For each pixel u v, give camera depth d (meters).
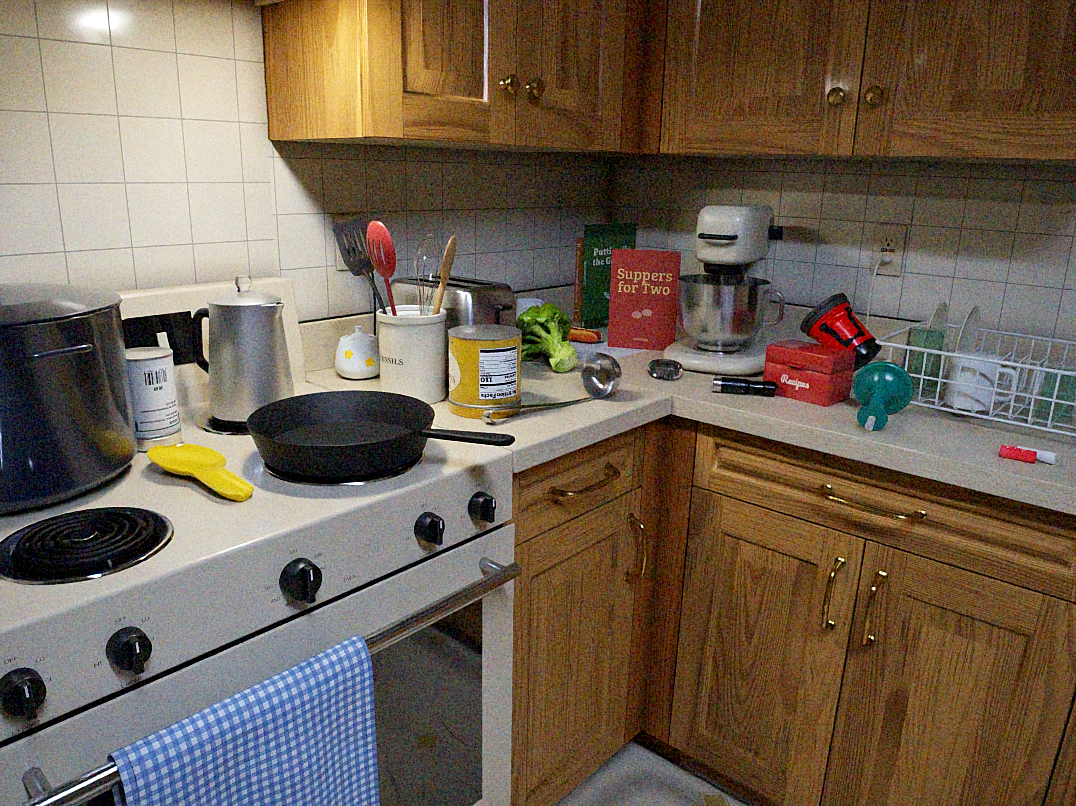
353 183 1.624
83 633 0.745
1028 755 1.217
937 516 1.245
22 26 1.130
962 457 1.194
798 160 1.897
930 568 1.268
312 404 1.221
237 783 0.832
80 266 1.264
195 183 1.378
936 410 1.441
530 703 1.423
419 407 1.198
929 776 1.337
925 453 1.209
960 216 1.683
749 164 1.983
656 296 1.843
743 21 1.605
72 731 0.749
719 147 1.698
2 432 0.863
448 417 1.331
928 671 1.304
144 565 0.811
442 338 1.397
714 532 1.537
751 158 1.955
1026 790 1.229
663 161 2.146
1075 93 1.260
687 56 1.703
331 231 1.609
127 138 1.276
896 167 1.751
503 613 1.232
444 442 1.207
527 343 1.717
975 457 1.195
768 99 1.606
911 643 1.318
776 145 1.612
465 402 1.324
